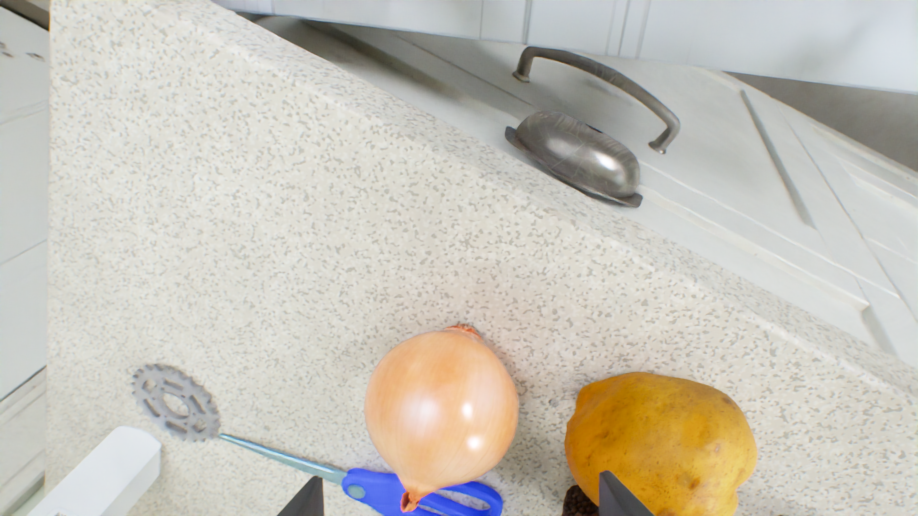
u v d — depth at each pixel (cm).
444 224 30.3
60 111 33.3
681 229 41.4
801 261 43.7
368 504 41.5
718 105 78.5
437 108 40.8
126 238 36.7
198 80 30.0
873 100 101.7
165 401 43.7
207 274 36.4
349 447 40.7
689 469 25.4
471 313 32.6
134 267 37.8
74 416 47.8
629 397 28.0
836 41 26.9
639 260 28.5
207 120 31.0
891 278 49.1
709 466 25.4
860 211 61.9
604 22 29.1
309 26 43.1
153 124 32.1
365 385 37.4
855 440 30.1
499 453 29.2
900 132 103.0
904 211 74.0
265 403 40.8
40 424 69.1
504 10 30.0
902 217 71.1
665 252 29.8
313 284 34.5
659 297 29.1
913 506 31.1
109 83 31.5
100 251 37.9
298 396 39.5
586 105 54.9
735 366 29.9
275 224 33.1
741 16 27.4
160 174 33.6
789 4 26.7
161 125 32.0
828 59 27.4
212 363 40.2
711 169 55.1
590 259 29.1
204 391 41.9
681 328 29.6
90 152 34.2
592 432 28.2
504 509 39.6
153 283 38.0
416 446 27.7
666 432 26.1
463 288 31.9
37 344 78.1
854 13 26.3
